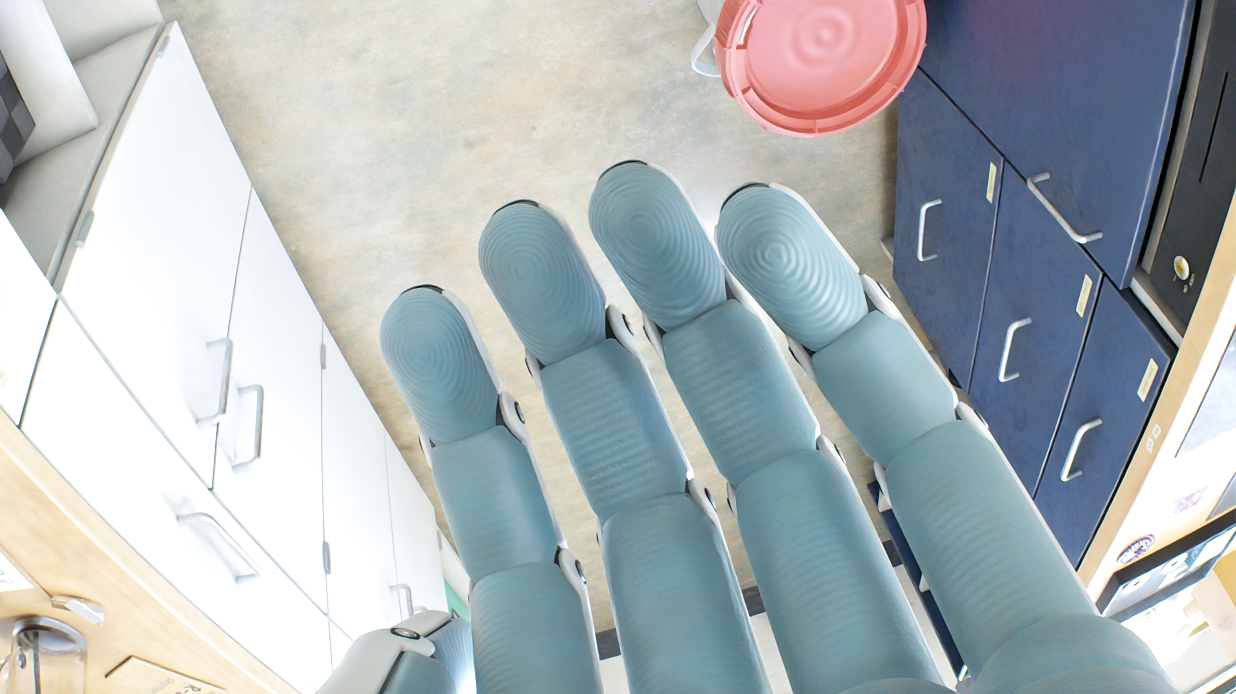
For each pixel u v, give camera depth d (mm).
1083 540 1261
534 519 125
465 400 124
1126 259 983
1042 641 70
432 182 1543
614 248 116
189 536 812
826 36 1271
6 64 783
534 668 107
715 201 1742
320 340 1509
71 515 603
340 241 1570
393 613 1429
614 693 2678
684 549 117
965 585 86
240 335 1131
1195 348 877
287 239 1533
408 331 119
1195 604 1612
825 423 2343
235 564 900
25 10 757
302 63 1319
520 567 121
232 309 1127
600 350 128
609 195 114
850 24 1265
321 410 1408
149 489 759
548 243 122
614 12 1416
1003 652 74
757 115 1296
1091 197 1026
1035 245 1209
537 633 112
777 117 1322
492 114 1485
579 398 127
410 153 1491
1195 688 2308
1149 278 1003
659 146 1621
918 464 100
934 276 1628
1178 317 953
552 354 128
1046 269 1195
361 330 1723
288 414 1238
